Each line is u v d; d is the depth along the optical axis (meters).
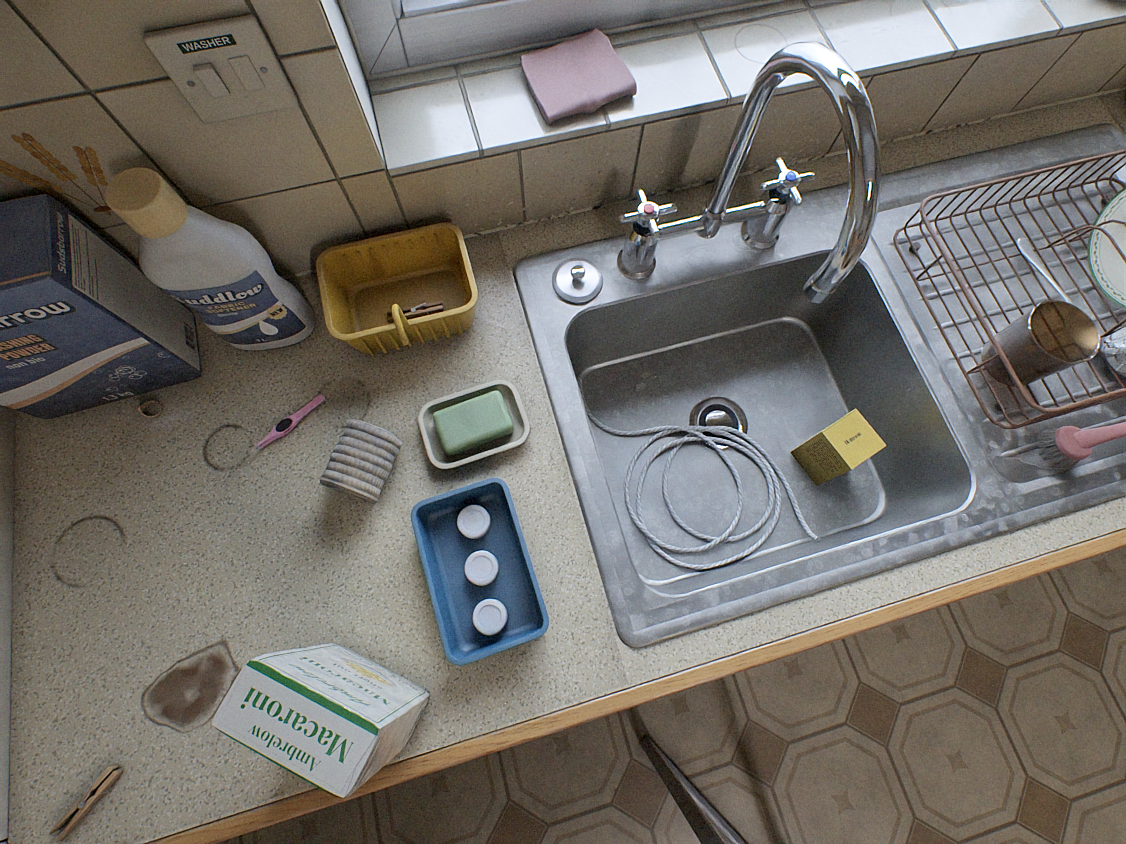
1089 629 1.525
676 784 1.031
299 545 0.670
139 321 0.626
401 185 0.685
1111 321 0.793
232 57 0.485
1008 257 0.808
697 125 0.730
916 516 0.763
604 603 0.657
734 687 1.461
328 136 0.595
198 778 0.593
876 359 0.831
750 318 0.941
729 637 0.648
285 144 0.589
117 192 0.506
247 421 0.716
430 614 0.649
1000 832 1.373
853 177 0.450
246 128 0.561
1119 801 1.399
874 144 0.437
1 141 0.507
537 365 0.749
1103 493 0.707
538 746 1.409
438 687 0.625
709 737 1.424
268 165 0.607
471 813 1.361
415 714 0.570
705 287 0.809
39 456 0.696
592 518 0.683
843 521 0.863
